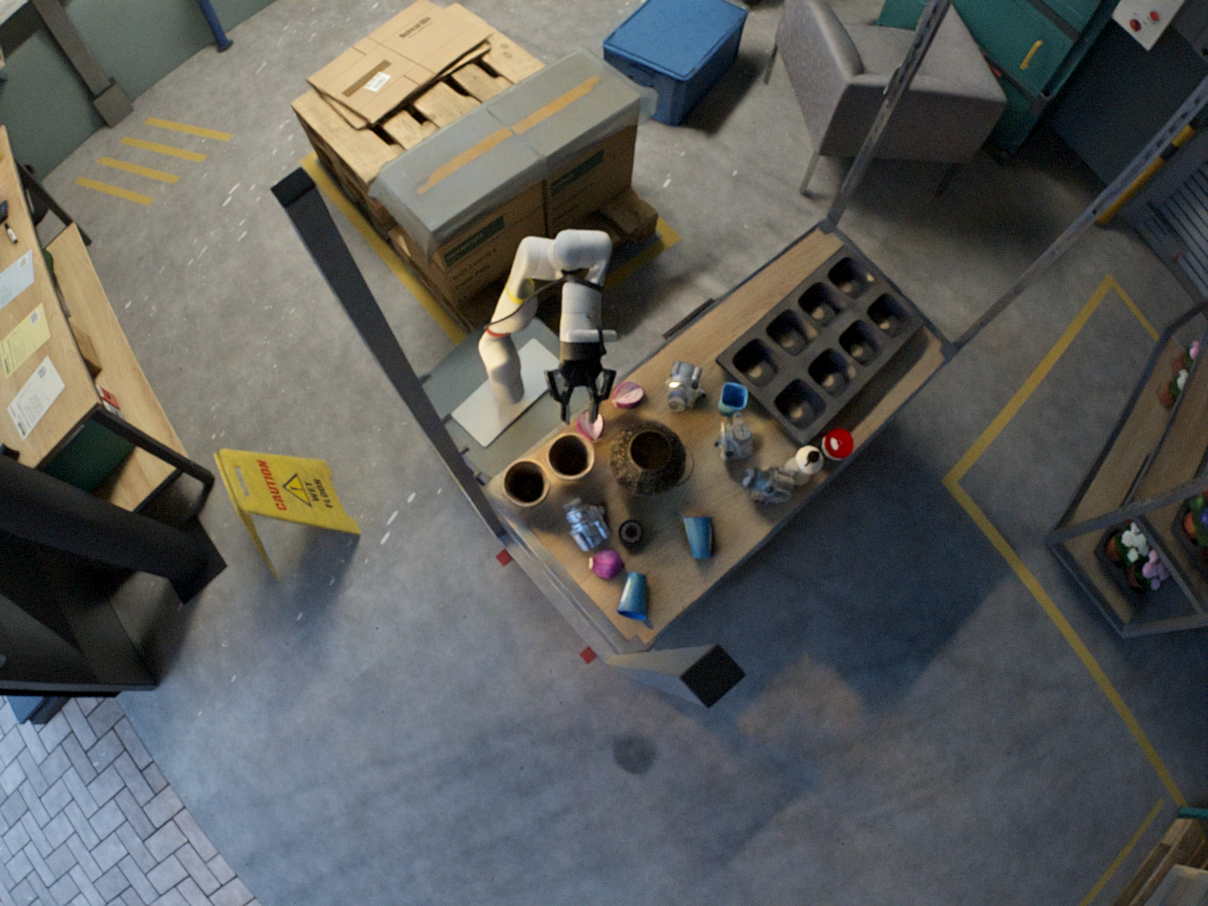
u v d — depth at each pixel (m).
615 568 1.761
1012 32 2.374
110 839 2.098
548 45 3.068
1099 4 1.895
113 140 2.934
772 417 1.878
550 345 2.338
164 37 2.830
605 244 1.336
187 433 2.538
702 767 2.294
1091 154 2.982
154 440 2.059
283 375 2.608
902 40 2.573
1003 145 2.908
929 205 2.895
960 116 2.306
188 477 2.494
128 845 2.100
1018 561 2.496
